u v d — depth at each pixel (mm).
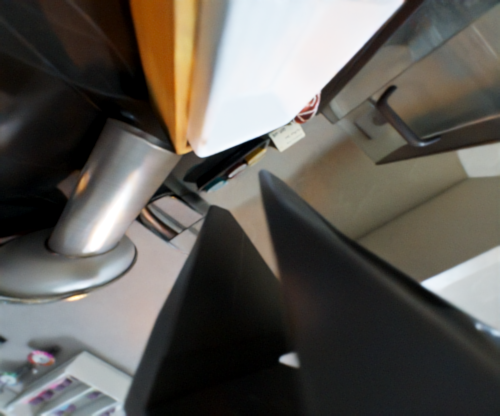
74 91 58
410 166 414
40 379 636
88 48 50
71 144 76
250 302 61
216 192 447
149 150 73
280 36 71
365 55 168
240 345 51
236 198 449
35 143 66
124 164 73
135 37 55
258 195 445
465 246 280
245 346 52
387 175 421
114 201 84
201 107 54
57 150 74
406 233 378
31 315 574
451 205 370
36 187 86
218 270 60
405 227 395
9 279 84
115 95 68
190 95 54
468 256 265
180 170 193
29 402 619
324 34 80
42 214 108
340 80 209
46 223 121
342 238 51
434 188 426
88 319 570
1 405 636
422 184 424
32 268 89
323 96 246
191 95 54
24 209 94
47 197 97
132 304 548
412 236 361
